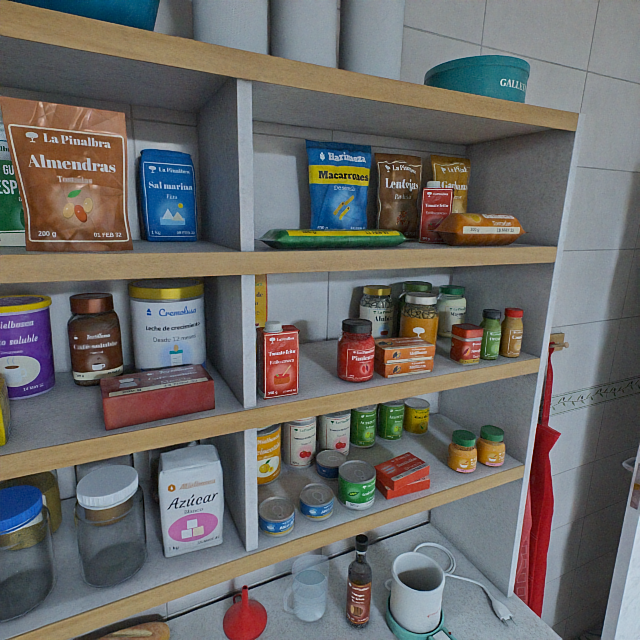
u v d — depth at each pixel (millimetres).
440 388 817
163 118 780
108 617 622
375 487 892
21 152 497
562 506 1665
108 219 542
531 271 934
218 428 633
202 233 837
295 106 723
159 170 719
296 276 963
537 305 927
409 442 1074
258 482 884
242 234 595
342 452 992
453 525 1231
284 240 628
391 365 787
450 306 1048
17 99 487
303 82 577
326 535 771
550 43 1138
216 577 688
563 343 1339
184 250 591
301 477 920
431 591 930
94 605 618
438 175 982
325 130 919
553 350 1390
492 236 827
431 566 1014
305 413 694
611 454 1741
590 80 1231
